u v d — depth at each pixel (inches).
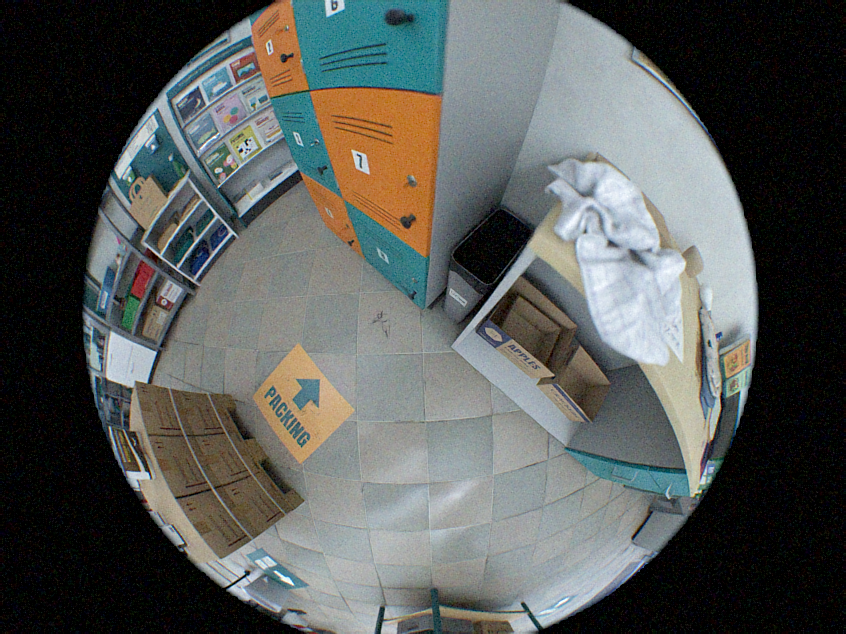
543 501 28.76
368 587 18.17
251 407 35.36
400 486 31.69
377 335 41.90
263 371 38.47
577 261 7.75
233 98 18.92
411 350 40.99
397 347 41.15
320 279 46.08
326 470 32.10
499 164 19.14
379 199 19.74
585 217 7.01
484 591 16.75
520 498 29.73
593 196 7.51
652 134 5.27
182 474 8.40
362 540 25.89
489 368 35.71
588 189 8.18
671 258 4.78
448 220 20.02
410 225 17.74
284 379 38.16
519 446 34.21
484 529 27.24
